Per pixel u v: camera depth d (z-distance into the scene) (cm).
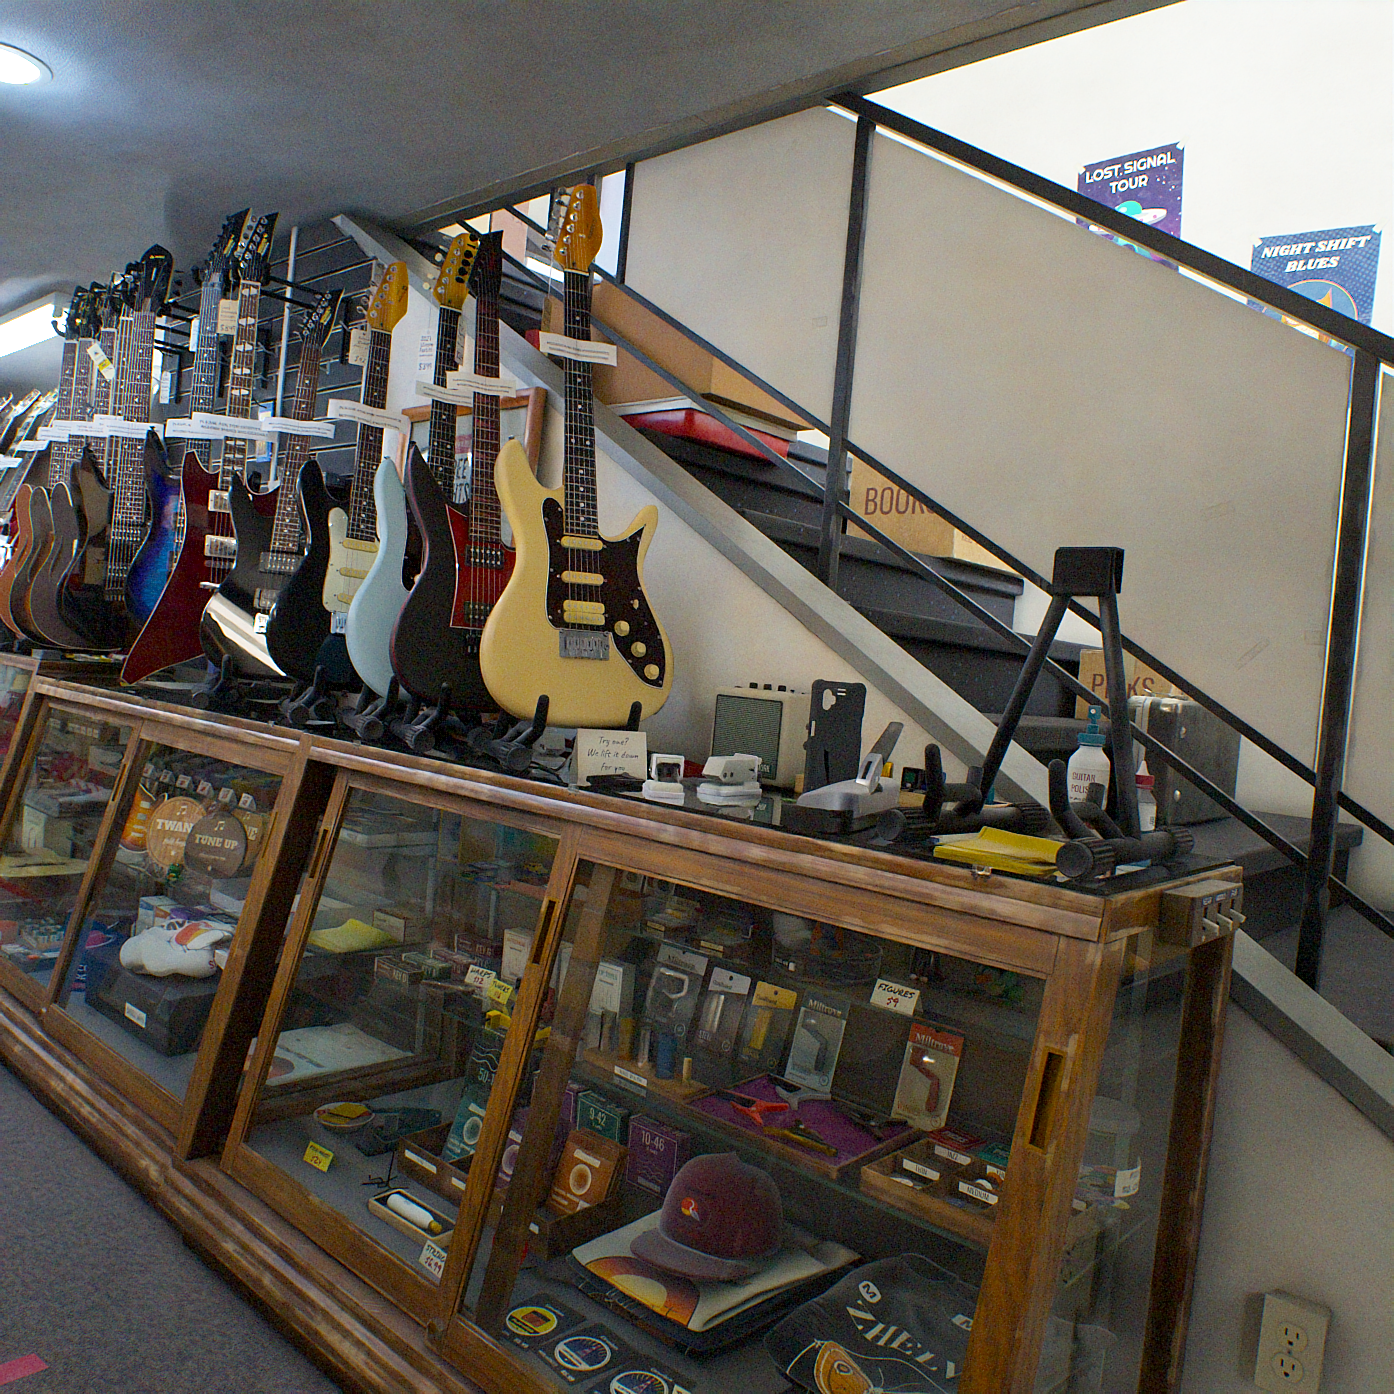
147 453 270.1
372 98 227.8
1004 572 293.4
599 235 200.5
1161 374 169.9
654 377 249.1
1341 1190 133.3
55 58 219.3
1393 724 147.7
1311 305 154.6
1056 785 117.5
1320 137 260.5
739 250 226.6
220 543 259.5
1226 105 275.0
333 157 258.1
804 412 213.8
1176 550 167.6
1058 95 304.7
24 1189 212.4
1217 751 221.3
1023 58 311.9
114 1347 168.5
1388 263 250.3
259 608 242.9
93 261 348.4
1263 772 264.4
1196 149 279.6
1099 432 176.1
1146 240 170.3
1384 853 246.9
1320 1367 130.6
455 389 223.1
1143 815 144.3
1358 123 255.1
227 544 259.9
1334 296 257.6
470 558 198.7
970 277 192.0
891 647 190.8
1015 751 174.9
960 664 230.8
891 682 176.8
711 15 188.2
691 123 227.4
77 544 293.9
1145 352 171.7
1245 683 160.4
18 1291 179.8
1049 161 305.8
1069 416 179.4
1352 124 255.9
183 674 343.6
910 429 198.8
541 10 190.9
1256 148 270.0
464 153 250.7
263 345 312.3
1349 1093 132.3
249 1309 182.2
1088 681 258.4
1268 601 158.8
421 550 212.9
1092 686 257.6
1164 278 170.1
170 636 258.6
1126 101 292.0
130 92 232.2
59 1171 221.0
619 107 223.5
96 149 262.6
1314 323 154.2
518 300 317.7
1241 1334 139.9
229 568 260.2
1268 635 158.6
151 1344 170.3
